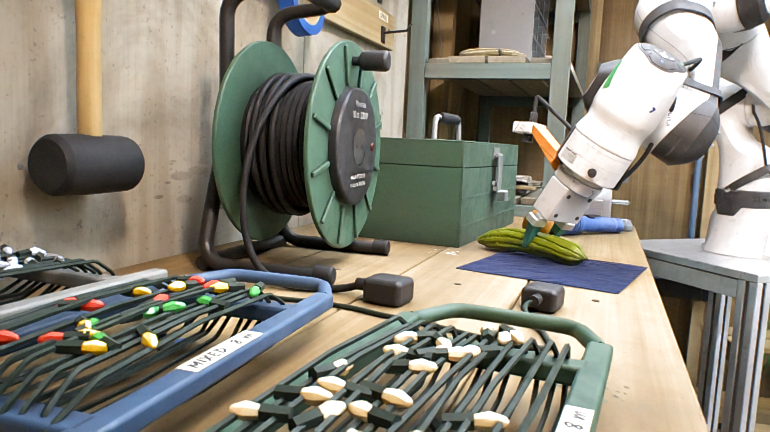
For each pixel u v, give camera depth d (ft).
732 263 3.990
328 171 2.299
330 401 0.776
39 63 1.952
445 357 1.004
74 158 1.820
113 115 2.261
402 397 0.817
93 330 1.015
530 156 8.834
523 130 3.001
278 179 2.337
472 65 5.356
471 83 7.053
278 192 2.365
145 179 2.446
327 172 2.290
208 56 2.760
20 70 1.891
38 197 1.989
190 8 2.617
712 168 7.852
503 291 2.243
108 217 2.279
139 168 2.071
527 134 3.028
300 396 0.813
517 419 1.181
